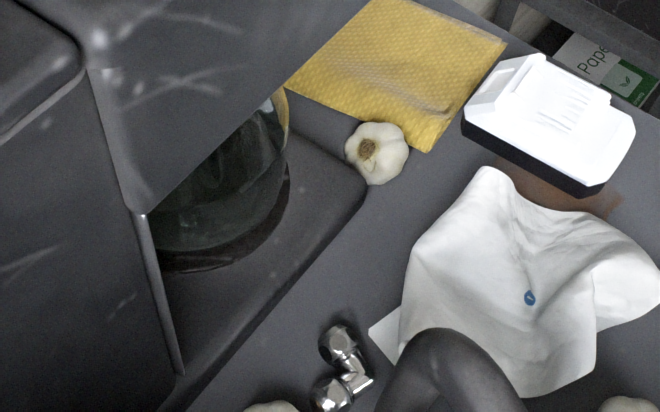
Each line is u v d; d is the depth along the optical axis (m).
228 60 0.270
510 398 0.282
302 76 0.616
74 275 0.274
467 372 0.287
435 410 0.489
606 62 1.702
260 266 0.492
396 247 0.552
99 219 0.268
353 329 0.516
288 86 0.619
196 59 0.251
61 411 0.328
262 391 0.489
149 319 0.354
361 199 0.538
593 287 0.479
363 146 0.560
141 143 0.251
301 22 0.302
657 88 1.739
